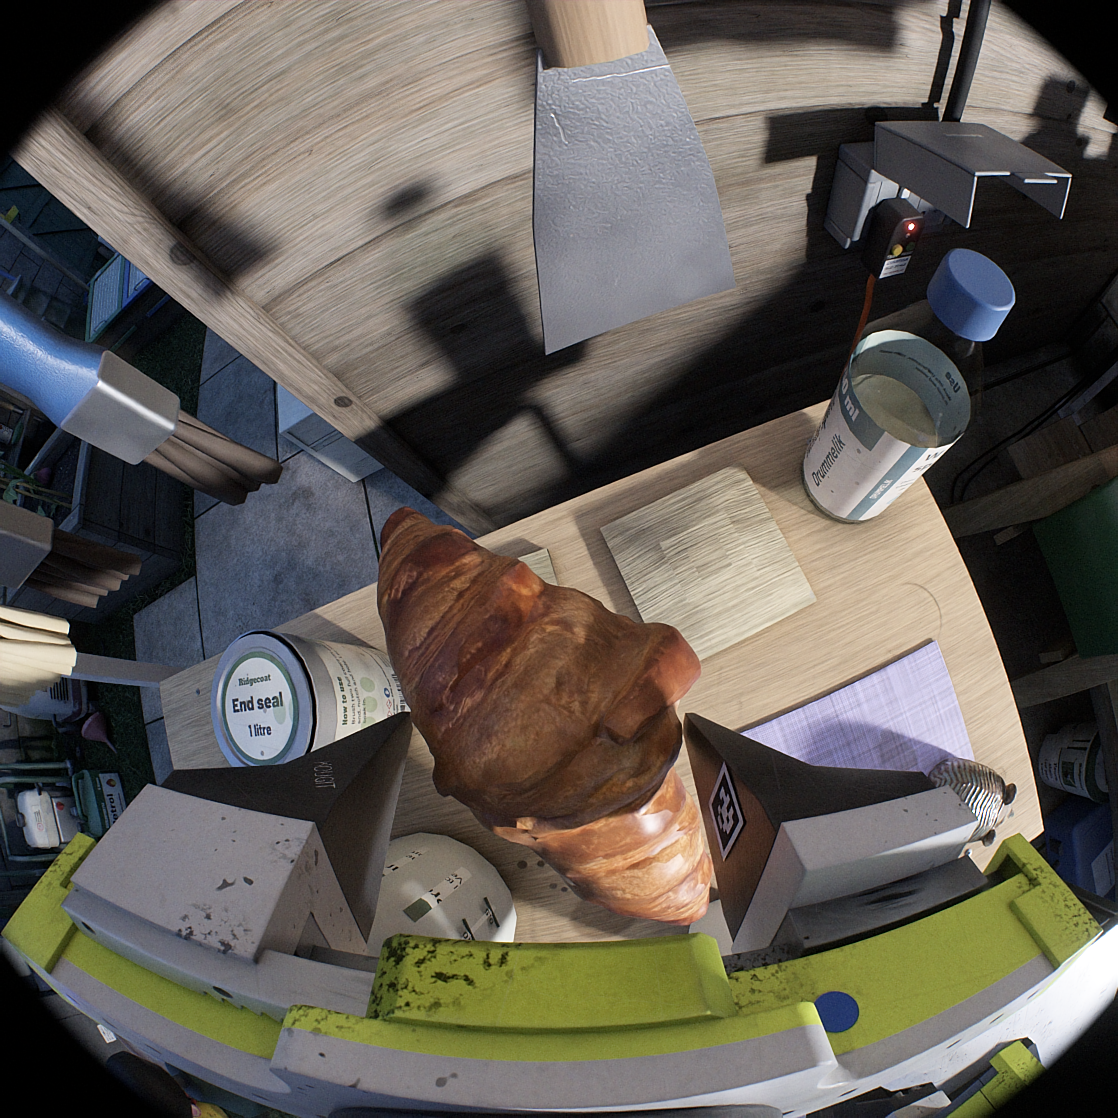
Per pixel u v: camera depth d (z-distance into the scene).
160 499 1.345
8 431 1.400
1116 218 0.452
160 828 0.056
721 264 0.151
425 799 0.367
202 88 0.164
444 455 0.714
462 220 0.368
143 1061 0.067
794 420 0.384
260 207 0.275
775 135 0.347
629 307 0.161
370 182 0.300
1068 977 0.172
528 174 0.348
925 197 0.299
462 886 0.284
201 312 0.322
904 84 0.278
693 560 0.348
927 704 0.309
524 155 0.325
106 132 0.147
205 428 0.137
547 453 0.814
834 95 0.300
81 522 0.967
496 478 0.830
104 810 1.123
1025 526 0.700
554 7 0.058
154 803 0.061
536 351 0.568
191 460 0.140
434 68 0.232
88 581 0.163
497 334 0.520
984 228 0.512
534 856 0.341
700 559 0.348
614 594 0.379
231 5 0.119
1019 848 0.061
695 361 0.691
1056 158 0.341
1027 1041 0.157
